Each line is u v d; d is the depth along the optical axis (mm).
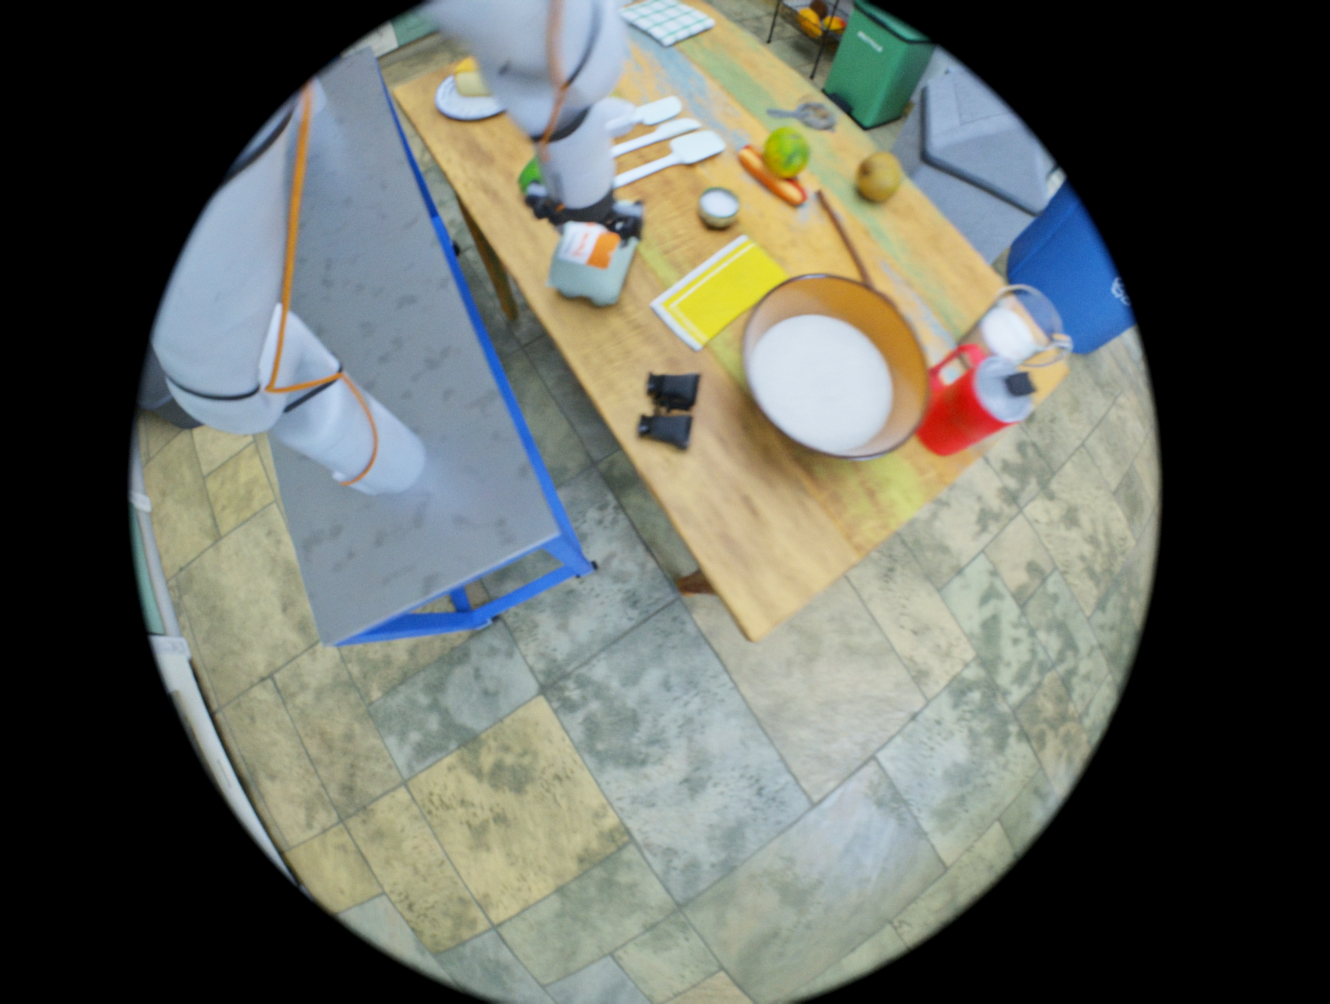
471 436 621
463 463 611
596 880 1132
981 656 1326
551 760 1205
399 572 572
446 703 1225
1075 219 1272
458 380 640
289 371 341
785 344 599
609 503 1386
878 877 1156
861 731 1259
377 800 1149
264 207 144
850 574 1370
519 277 678
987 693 1298
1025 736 1269
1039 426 1536
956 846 1180
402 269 682
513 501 602
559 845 1150
